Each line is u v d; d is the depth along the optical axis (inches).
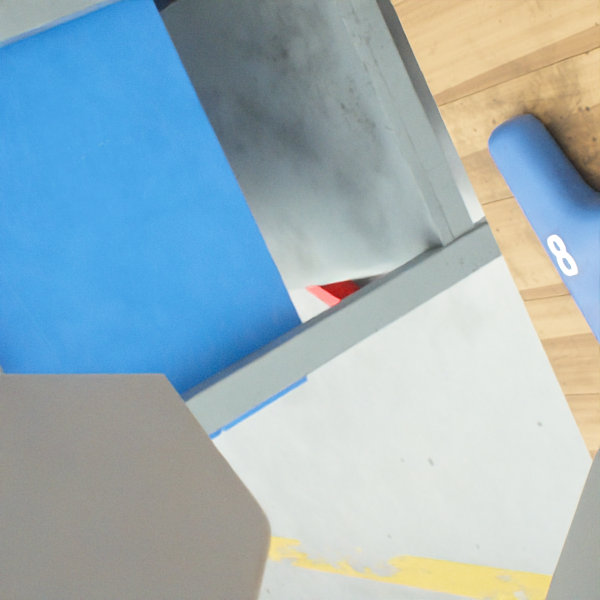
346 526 106.96
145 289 60.92
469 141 20.62
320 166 72.82
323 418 101.84
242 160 79.22
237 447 117.07
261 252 64.19
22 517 2.60
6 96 58.48
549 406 78.58
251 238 63.99
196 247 62.45
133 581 2.40
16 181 58.32
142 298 60.79
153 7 62.57
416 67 74.40
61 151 59.52
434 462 91.76
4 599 2.28
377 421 95.49
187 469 2.93
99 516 2.65
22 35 57.30
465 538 93.01
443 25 19.90
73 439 3.03
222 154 63.65
